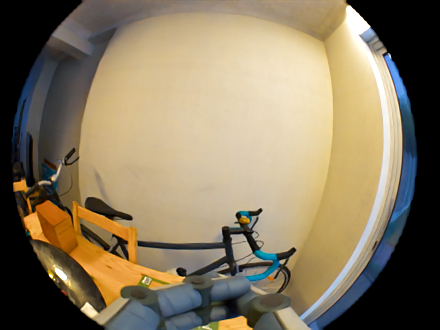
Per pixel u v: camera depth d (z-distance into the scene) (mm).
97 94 984
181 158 971
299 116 914
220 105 940
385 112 366
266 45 894
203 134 956
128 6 715
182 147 967
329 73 871
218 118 945
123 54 954
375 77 356
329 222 758
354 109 634
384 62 240
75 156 1277
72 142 1272
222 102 939
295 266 950
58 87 1265
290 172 938
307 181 934
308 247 895
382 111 369
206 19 902
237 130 943
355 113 627
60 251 248
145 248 1031
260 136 937
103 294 240
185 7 873
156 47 937
